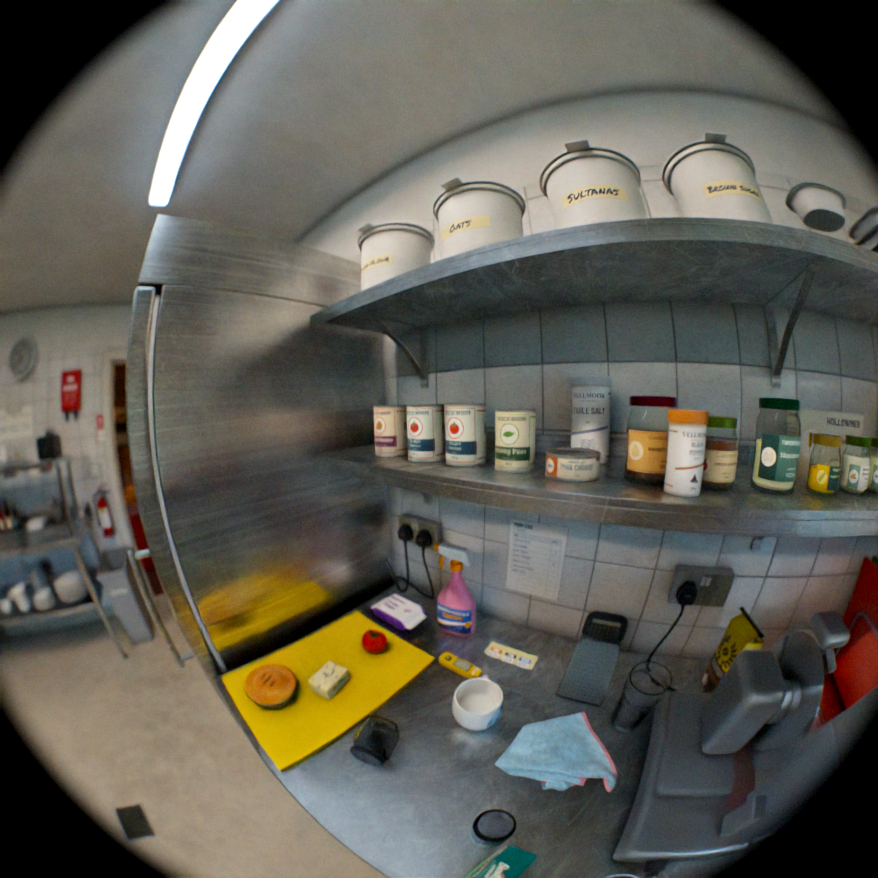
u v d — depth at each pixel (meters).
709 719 0.179
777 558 0.318
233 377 0.536
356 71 0.339
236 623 0.518
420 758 0.322
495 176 0.619
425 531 0.827
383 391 0.934
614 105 0.357
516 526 0.707
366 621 0.726
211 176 0.584
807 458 0.236
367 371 0.858
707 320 0.402
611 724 0.335
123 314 1.212
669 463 0.296
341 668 0.505
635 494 0.308
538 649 0.607
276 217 0.998
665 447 0.321
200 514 0.479
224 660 0.468
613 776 0.208
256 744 0.280
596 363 0.560
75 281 0.630
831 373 0.217
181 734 0.541
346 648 0.609
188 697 0.795
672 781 0.122
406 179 0.799
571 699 0.427
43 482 0.707
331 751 0.314
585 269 0.388
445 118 0.566
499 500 0.397
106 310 1.075
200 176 0.556
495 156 0.604
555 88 0.386
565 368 0.602
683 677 0.378
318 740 0.327
